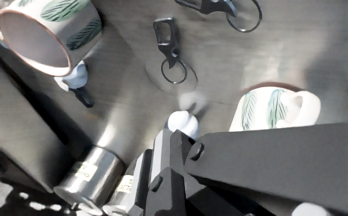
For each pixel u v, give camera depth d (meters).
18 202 0.750
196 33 0.293
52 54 0.344
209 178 0.059
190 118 0.384
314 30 0.244
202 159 0.067
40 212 0.718
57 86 0.494
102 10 0.320
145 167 0.113
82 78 0.397
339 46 0.247
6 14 0.288
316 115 0.238
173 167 0.095
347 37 0.239
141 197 0.097
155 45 0.328
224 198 0.070
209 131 0.418
